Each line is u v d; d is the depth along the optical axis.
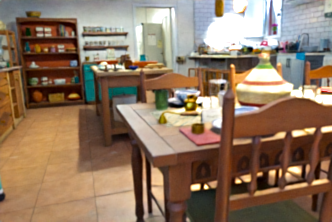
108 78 3.071
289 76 5.661
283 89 1.243
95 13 5.959
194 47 6.675
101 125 4.151
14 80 4.293
